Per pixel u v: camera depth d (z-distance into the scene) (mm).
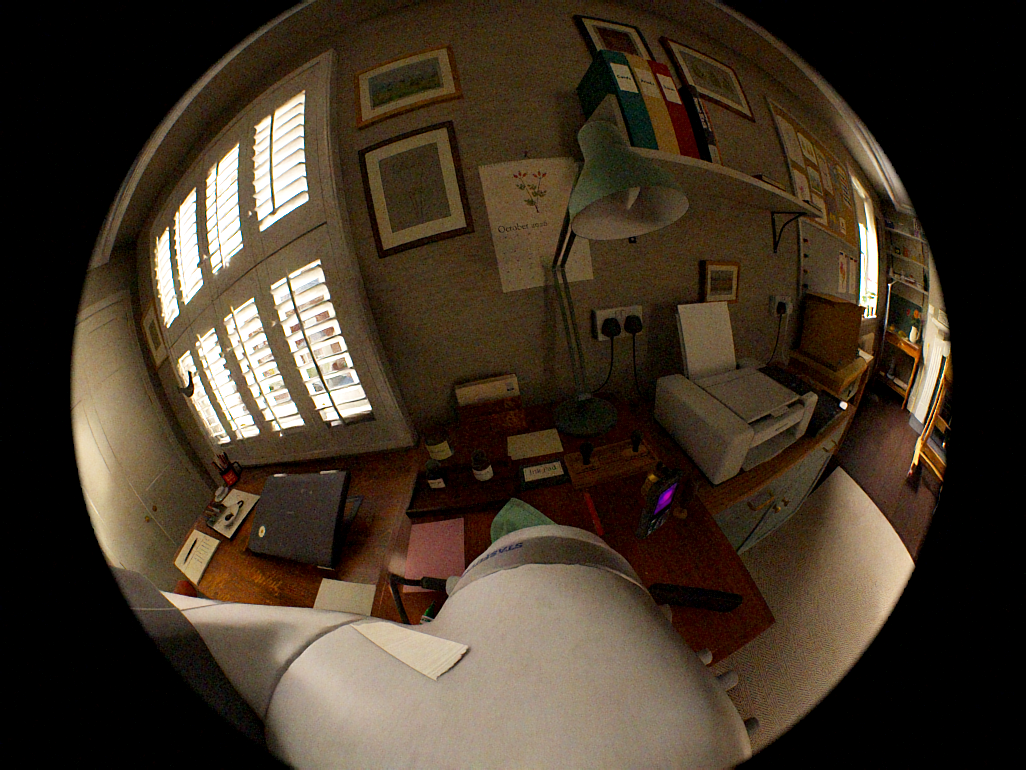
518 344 718
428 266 604
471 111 415
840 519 485
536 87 382
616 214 279
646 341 738
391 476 686
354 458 792
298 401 690
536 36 266
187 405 675
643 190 238
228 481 650
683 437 538
